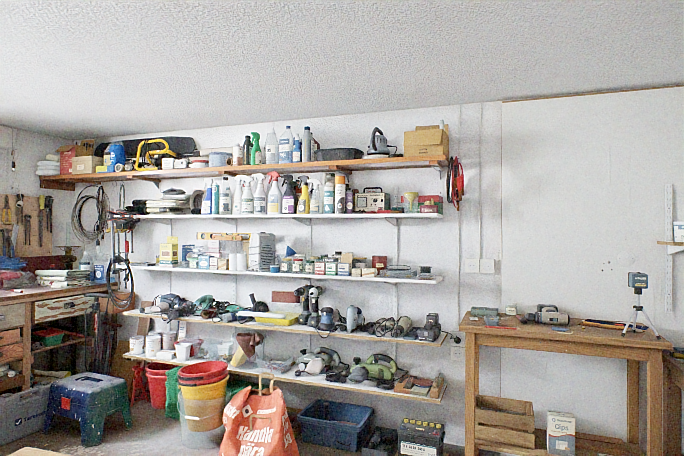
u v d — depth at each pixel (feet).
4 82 8.018
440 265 9.010
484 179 8.721
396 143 9.375
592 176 7.873
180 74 7.301
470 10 5.100
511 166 8.363
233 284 10.764
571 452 6.931
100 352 12.376
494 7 5.027
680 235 6.998
